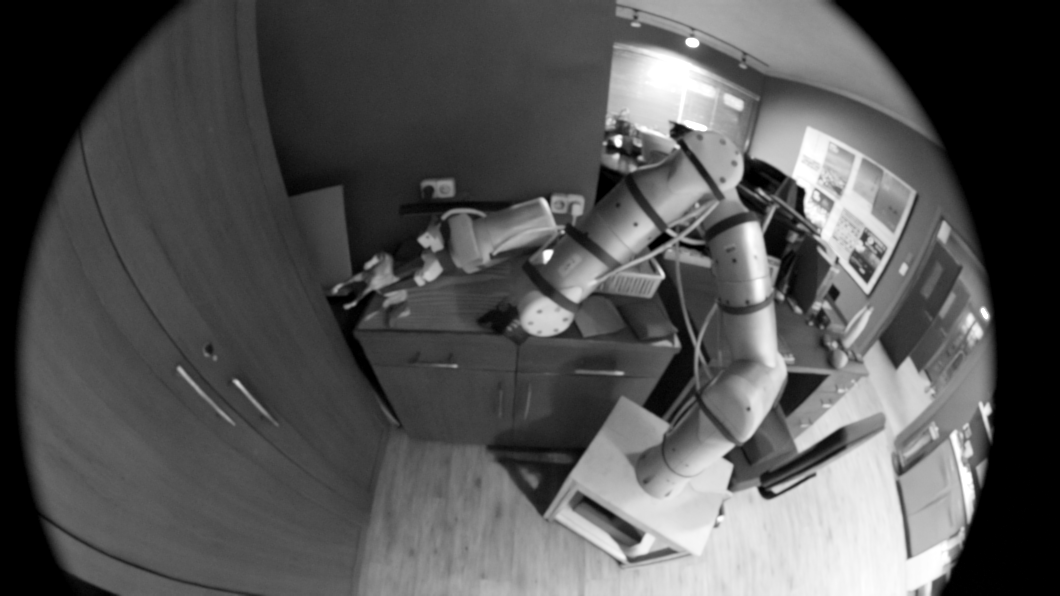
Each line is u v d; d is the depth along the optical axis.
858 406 1.423
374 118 0.721
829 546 0.837
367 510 1.050
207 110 0.204
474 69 0.611
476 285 0.900
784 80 1.586
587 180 0.895
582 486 0.726
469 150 0.835
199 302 0.341
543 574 1.020
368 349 0.852
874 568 0.568
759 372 0.405
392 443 1.374
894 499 0.801
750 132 2.830
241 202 0.390
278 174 0.466
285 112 0.628
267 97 0.555
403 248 1.056
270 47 0.389
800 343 0.810
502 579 1.008
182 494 0.281
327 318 0.794
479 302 0.850
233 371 0.440
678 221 0.368
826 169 1.664
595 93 0.649
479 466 1.319
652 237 0.419
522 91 0.669
